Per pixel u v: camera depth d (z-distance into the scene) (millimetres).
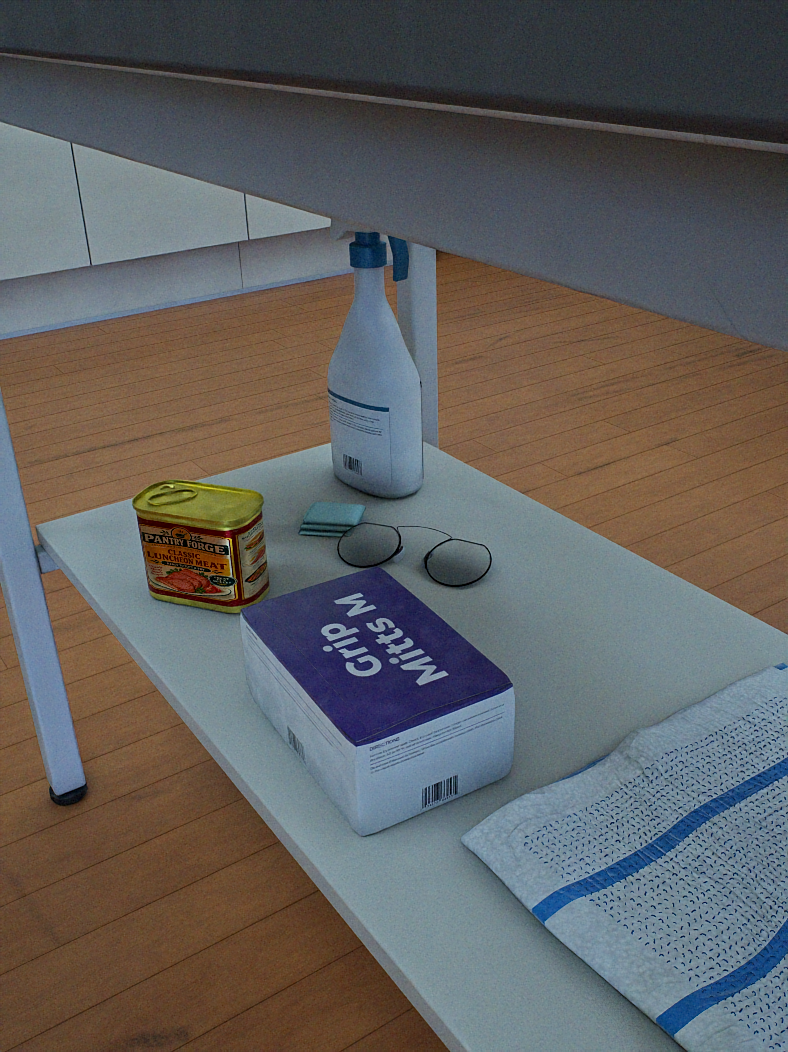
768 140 137
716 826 592
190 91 361
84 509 1687
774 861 567
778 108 132
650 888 554
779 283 186
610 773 631
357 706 601
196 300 2772
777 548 1505
